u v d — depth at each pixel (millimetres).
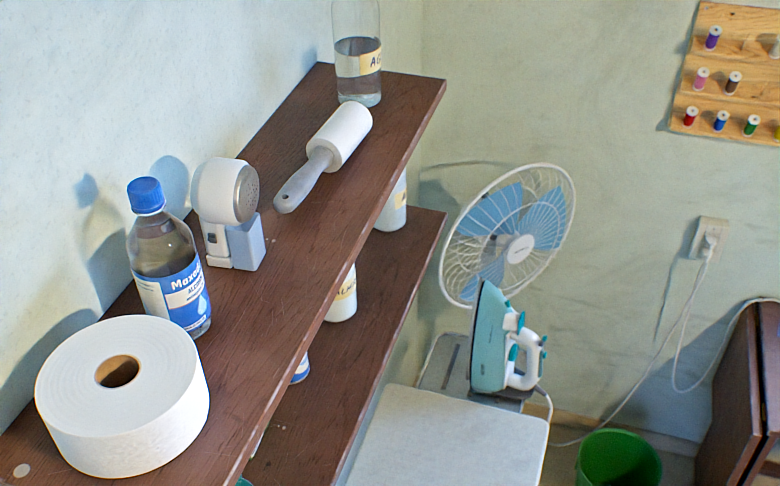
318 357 1132
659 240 1987
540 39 1735
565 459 2491
